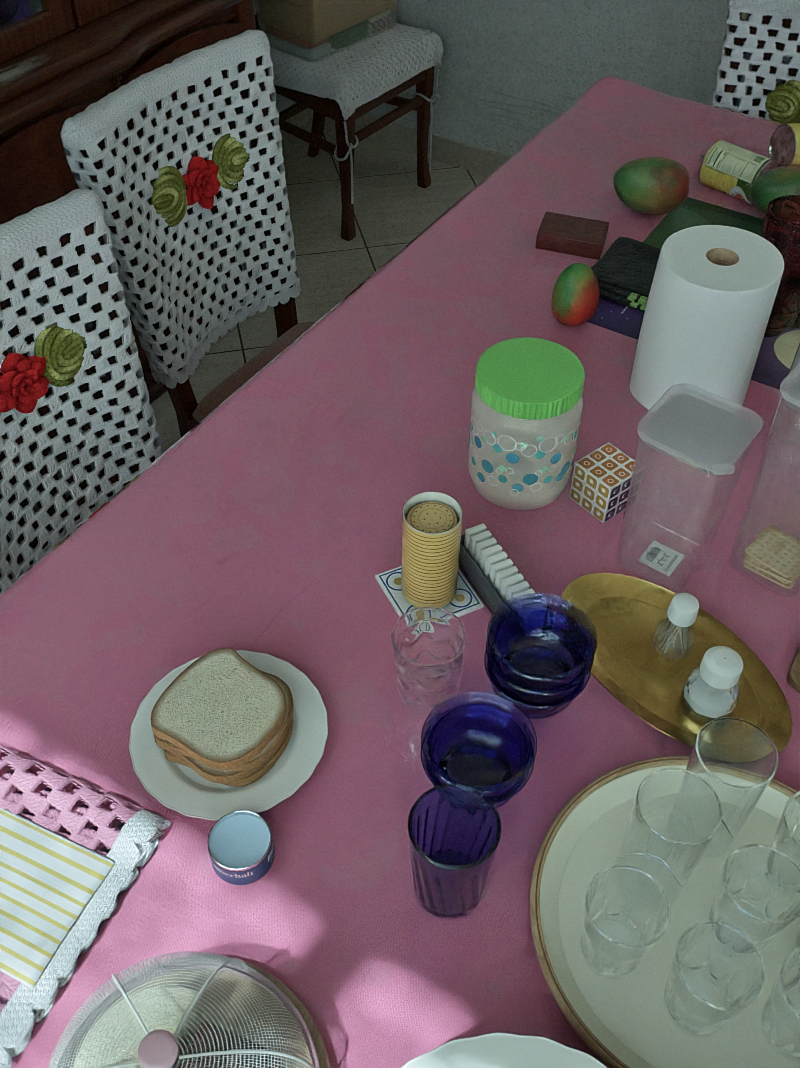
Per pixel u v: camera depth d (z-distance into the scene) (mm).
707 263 1230
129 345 1464
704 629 1103
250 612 1120
